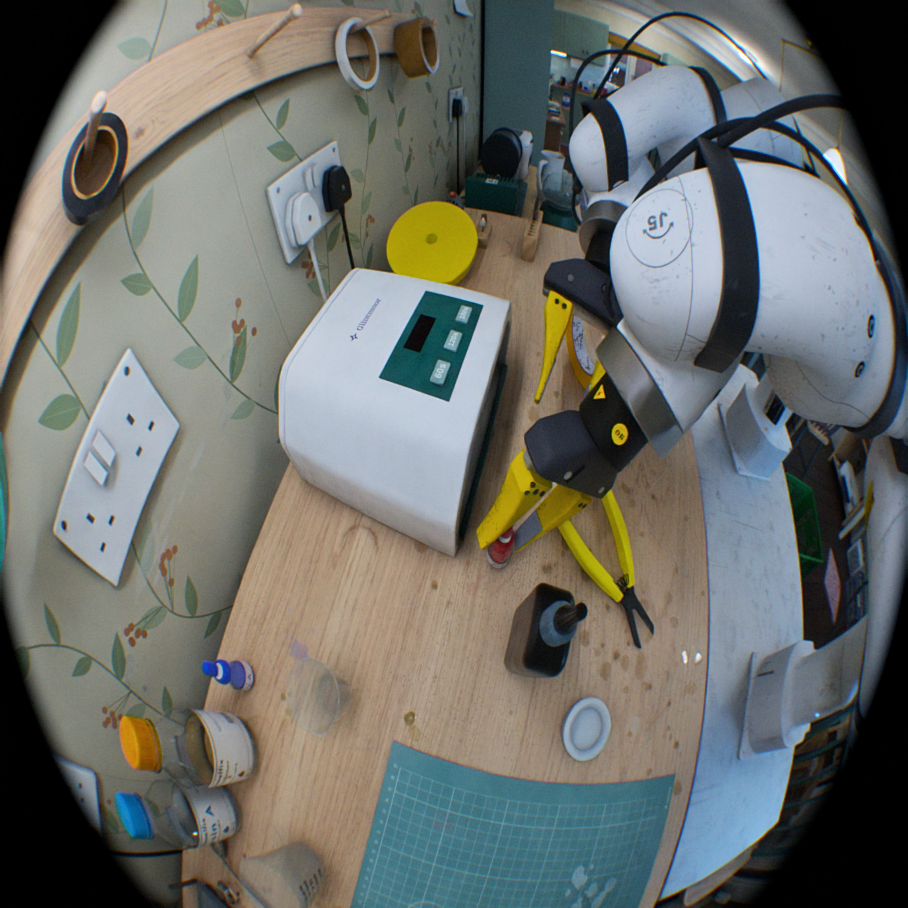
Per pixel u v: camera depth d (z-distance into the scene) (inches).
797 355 2.25
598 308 9.14
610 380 6.85
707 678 8.64
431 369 9.60
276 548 11.15
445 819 6.55
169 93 3.27
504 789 7.04
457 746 7.91
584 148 7.90
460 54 25.51
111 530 4.81
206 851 3.55
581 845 5.50
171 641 7.48
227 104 6.09
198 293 7.96
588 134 7.60
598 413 6.94
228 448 11.00
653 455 12.94
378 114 15.86
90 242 2.75
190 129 5.08
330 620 9.92
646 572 10.33
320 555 11.10
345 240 16.83
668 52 93.31
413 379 9.42
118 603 4.91
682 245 3.52
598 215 8.66
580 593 10.24
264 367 12.59
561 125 59.89
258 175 9.08
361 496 10.48
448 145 30.01
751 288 2.51
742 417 13.36
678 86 4.78
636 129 6.35
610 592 9.75
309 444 10.18
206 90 4.61
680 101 4.97
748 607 9.66
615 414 6.60
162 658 6.79
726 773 5.64
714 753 6.57
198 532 9.48
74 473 3.24
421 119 21.91
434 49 15.02
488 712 8.45
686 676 7.96
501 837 6.11
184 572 8.62
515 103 36.37
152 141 3.55
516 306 18.16
